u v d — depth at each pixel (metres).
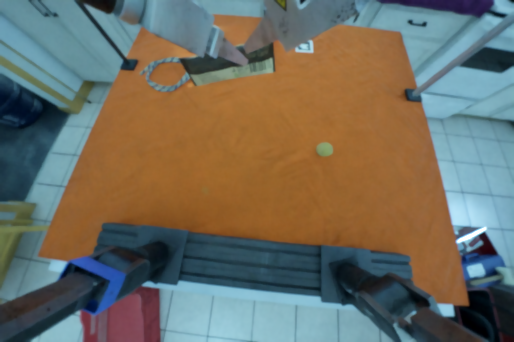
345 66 0.645
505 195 1.322
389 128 0.559
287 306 1.083
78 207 0.470
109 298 0.217
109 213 0.465
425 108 1.394
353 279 0.318
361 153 0.529
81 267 0.234
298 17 0.111
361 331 1.039
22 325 0.138
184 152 0.525
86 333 0.885
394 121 0.568
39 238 1.196
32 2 0.892
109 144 0.533
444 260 0.432
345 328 1.045
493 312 0.691
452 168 1.394
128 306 1.062
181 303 1.084
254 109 0.577
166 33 0.156
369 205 0.478
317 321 1.057
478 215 1.270
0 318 0.131
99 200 0.477
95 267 0.229
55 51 1.229
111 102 0.585
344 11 0.091
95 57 1.277
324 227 0.458
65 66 1.387
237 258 0.397
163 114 0.569
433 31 0.866
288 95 0.597
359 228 0.458
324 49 0.673
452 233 0.454
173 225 0.457
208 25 0.178
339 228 0.458
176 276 0.379
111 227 0.416
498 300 0.924
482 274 0.983
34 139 1.455
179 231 0.409
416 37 0.918
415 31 0.875
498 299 0.925
